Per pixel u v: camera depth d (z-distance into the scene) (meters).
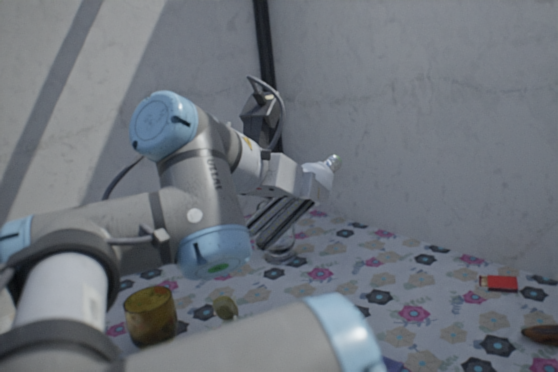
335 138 1.114
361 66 1.005
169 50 1.010
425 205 0.972
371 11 0.952
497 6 0.767
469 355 0.640
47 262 0.270
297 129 1.205
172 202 0.348
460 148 0.882
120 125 0.945
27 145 0.815
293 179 0.527
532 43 0.742
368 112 1.022
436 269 0.881
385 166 1.024
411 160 0.970
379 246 0.995
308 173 0.554
